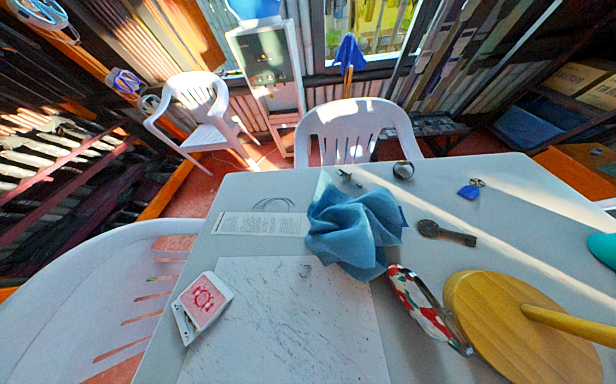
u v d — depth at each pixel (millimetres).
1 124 920
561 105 1079
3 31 667
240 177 432
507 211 290
